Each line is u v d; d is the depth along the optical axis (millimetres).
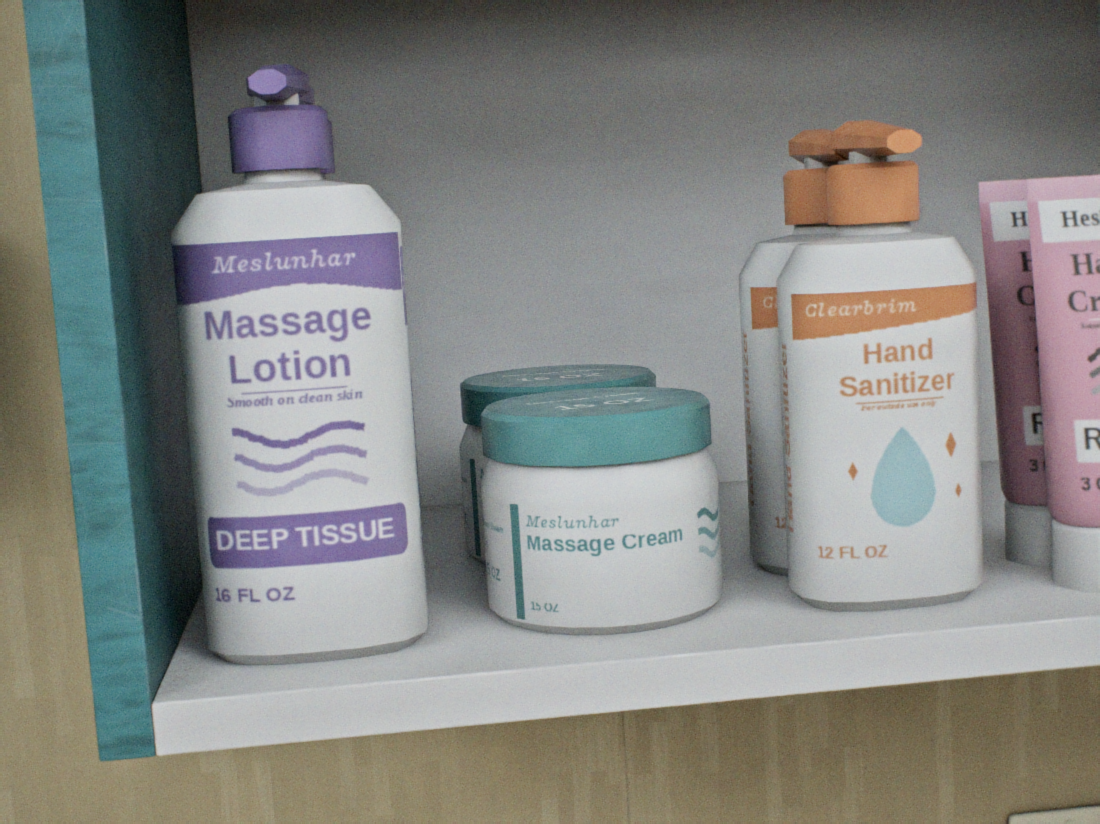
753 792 848
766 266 587
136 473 495
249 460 510
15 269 767
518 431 537
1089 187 549
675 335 802
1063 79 810
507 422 540
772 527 600
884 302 528
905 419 534
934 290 530
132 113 546
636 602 533
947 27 799
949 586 545
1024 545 600
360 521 517
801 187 588
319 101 766
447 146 776
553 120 781
